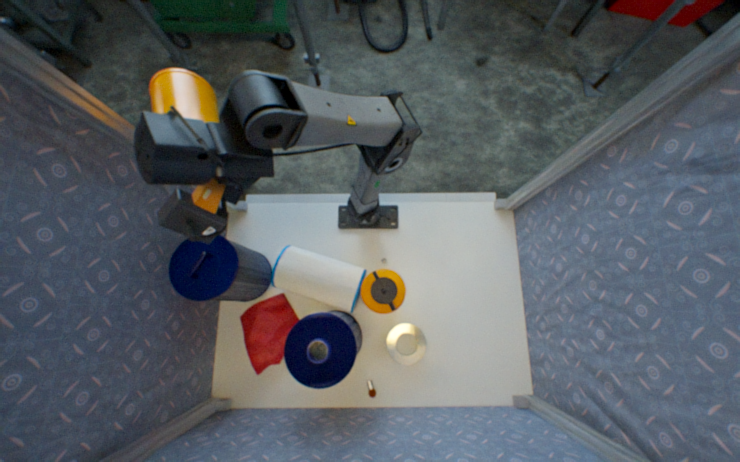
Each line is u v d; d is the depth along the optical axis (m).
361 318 0.826
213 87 1.900
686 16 1.895
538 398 0.751
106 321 0.481
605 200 0.535
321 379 0.569
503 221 0.883
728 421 0.351
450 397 0.785
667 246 0.423
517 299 0.836
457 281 0.847
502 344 0.812
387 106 0.427
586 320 0.586
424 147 1.812
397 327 0.801
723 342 0.356
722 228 0.356
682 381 0.404
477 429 0.637
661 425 0.434
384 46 1.917
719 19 2.001
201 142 0.287
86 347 0.447
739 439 0.341
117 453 0.489
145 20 1.457
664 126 0.426
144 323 0.560
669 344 0.421
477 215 0.886
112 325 0.492
